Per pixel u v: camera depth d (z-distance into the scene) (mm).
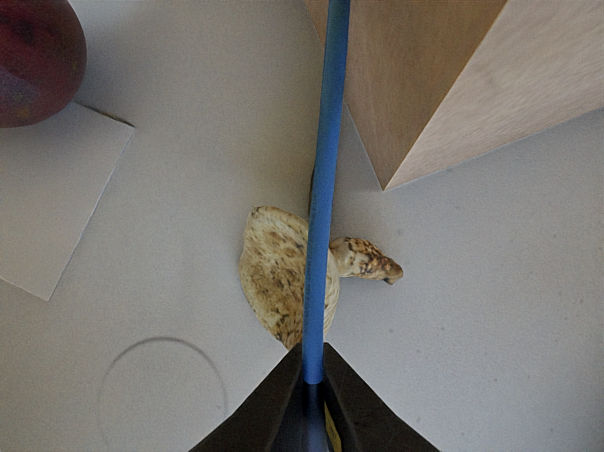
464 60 78
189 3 216
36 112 181
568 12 75
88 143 210
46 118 193
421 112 113
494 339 185
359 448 74
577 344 182
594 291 184
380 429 79
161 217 204
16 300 204
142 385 195
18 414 198
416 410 184
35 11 169
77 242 205
